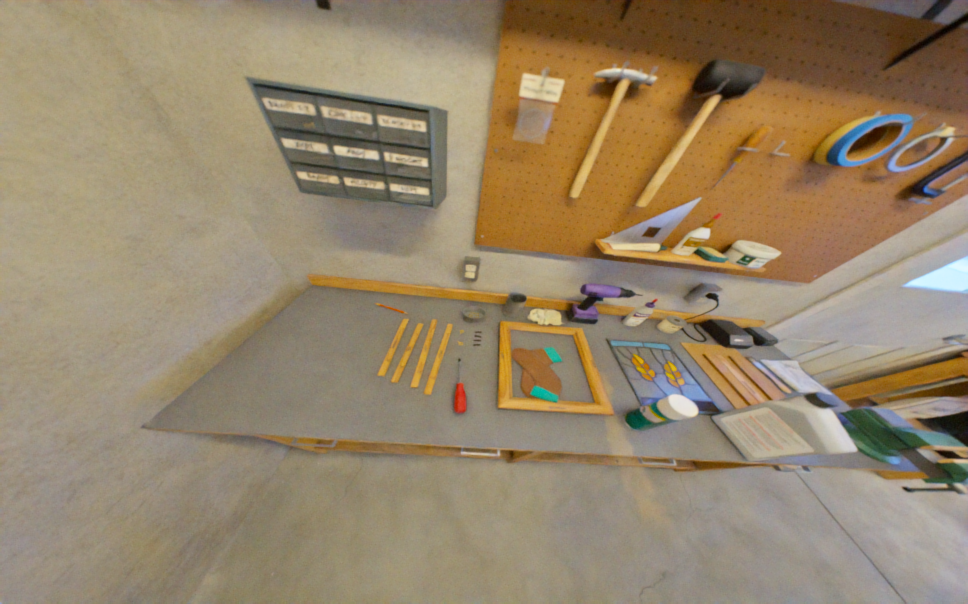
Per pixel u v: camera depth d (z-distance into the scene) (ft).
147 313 1.887
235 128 1.868
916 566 3.622
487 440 1.886
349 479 3.623
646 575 3.195
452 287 3.257
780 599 3.169
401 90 1.654
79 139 1.451
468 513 3.477
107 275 1.651
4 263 1.287
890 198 2.054
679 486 4.097
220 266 2.357
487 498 3.644
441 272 3.037
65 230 1.456
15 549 1.472
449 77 1.594
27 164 1.304
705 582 3.210
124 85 1.585
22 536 1.489
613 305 3.359
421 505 3.484
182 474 2.336
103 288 1.643
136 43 1.518
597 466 4.191
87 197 1.515
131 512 1.997
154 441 2.070
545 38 1.398
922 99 1.551
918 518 4.155
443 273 3.050
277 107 1.409
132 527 2.021
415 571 2.976
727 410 2.391
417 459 3.941
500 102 1.636
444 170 1.960
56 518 1.610
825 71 1.466
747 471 4.436
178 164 1.919
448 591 2.882
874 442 2.177
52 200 1.396
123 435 1.869
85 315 1.586
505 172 1.995
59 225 1.433
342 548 3.054
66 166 1.422
